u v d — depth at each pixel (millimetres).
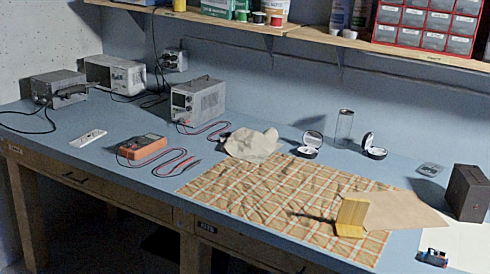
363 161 1745
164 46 2265
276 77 2002
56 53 2236
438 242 1280
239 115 2124
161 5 2037
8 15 1953
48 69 2220
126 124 1925
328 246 1228
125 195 1624
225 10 1788
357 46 1528
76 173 1728
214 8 1817
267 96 2059
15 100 2104
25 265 2318
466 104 1645
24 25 2038
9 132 1782
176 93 1906
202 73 2202
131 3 1976
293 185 1528
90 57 2299
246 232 1319
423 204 1466
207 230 1470
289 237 1254
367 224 1334
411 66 1699
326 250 1211
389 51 1480
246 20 1776
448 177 1667
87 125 1886
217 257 2071
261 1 1797
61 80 2001
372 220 1355
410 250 1238
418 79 1697
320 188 1522
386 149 1858
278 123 2061
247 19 1779
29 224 2137
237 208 1371
